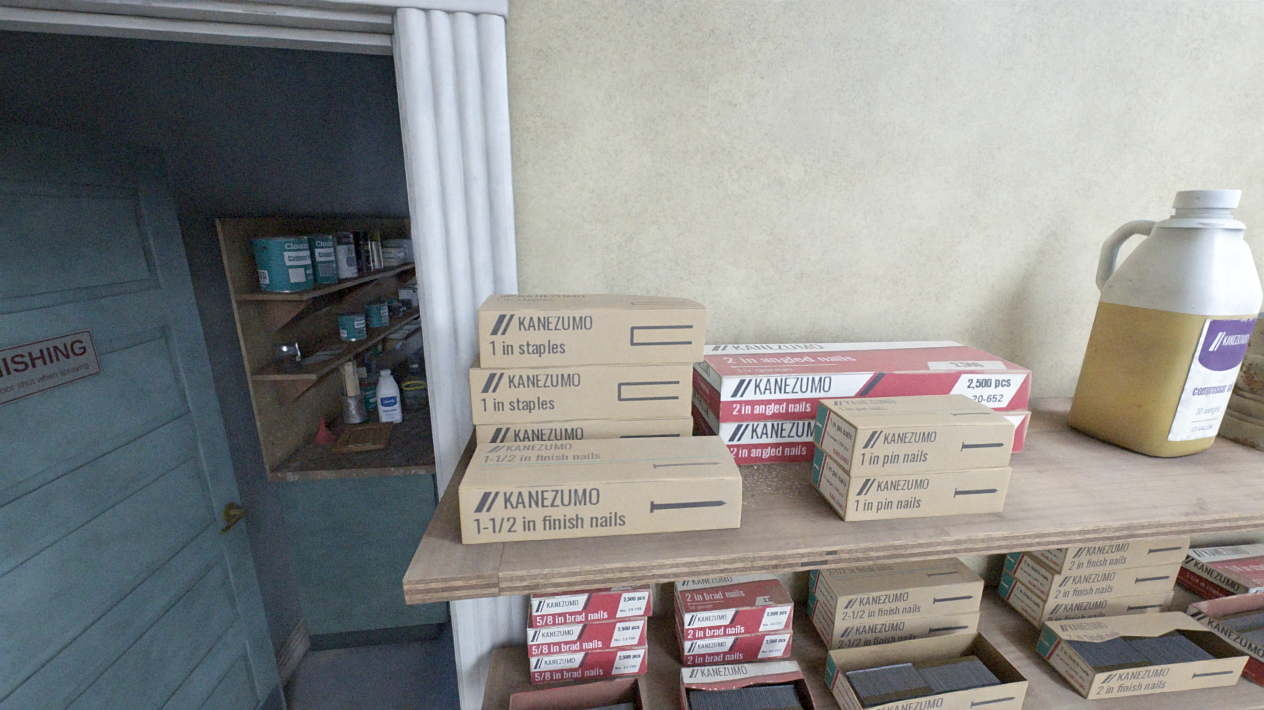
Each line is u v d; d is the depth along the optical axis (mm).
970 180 579
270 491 2022
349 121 2806
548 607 547
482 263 507
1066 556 634
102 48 1330
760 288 577
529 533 349
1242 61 590
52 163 1075
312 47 492
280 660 2033
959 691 530
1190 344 468
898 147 557
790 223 561
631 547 347
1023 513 399
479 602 613
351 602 2166
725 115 521
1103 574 656
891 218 577
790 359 500
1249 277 465
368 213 3043
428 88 463
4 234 984
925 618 629
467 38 453
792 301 587
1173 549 666
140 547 1276
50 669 1052
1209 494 434
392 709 1962
